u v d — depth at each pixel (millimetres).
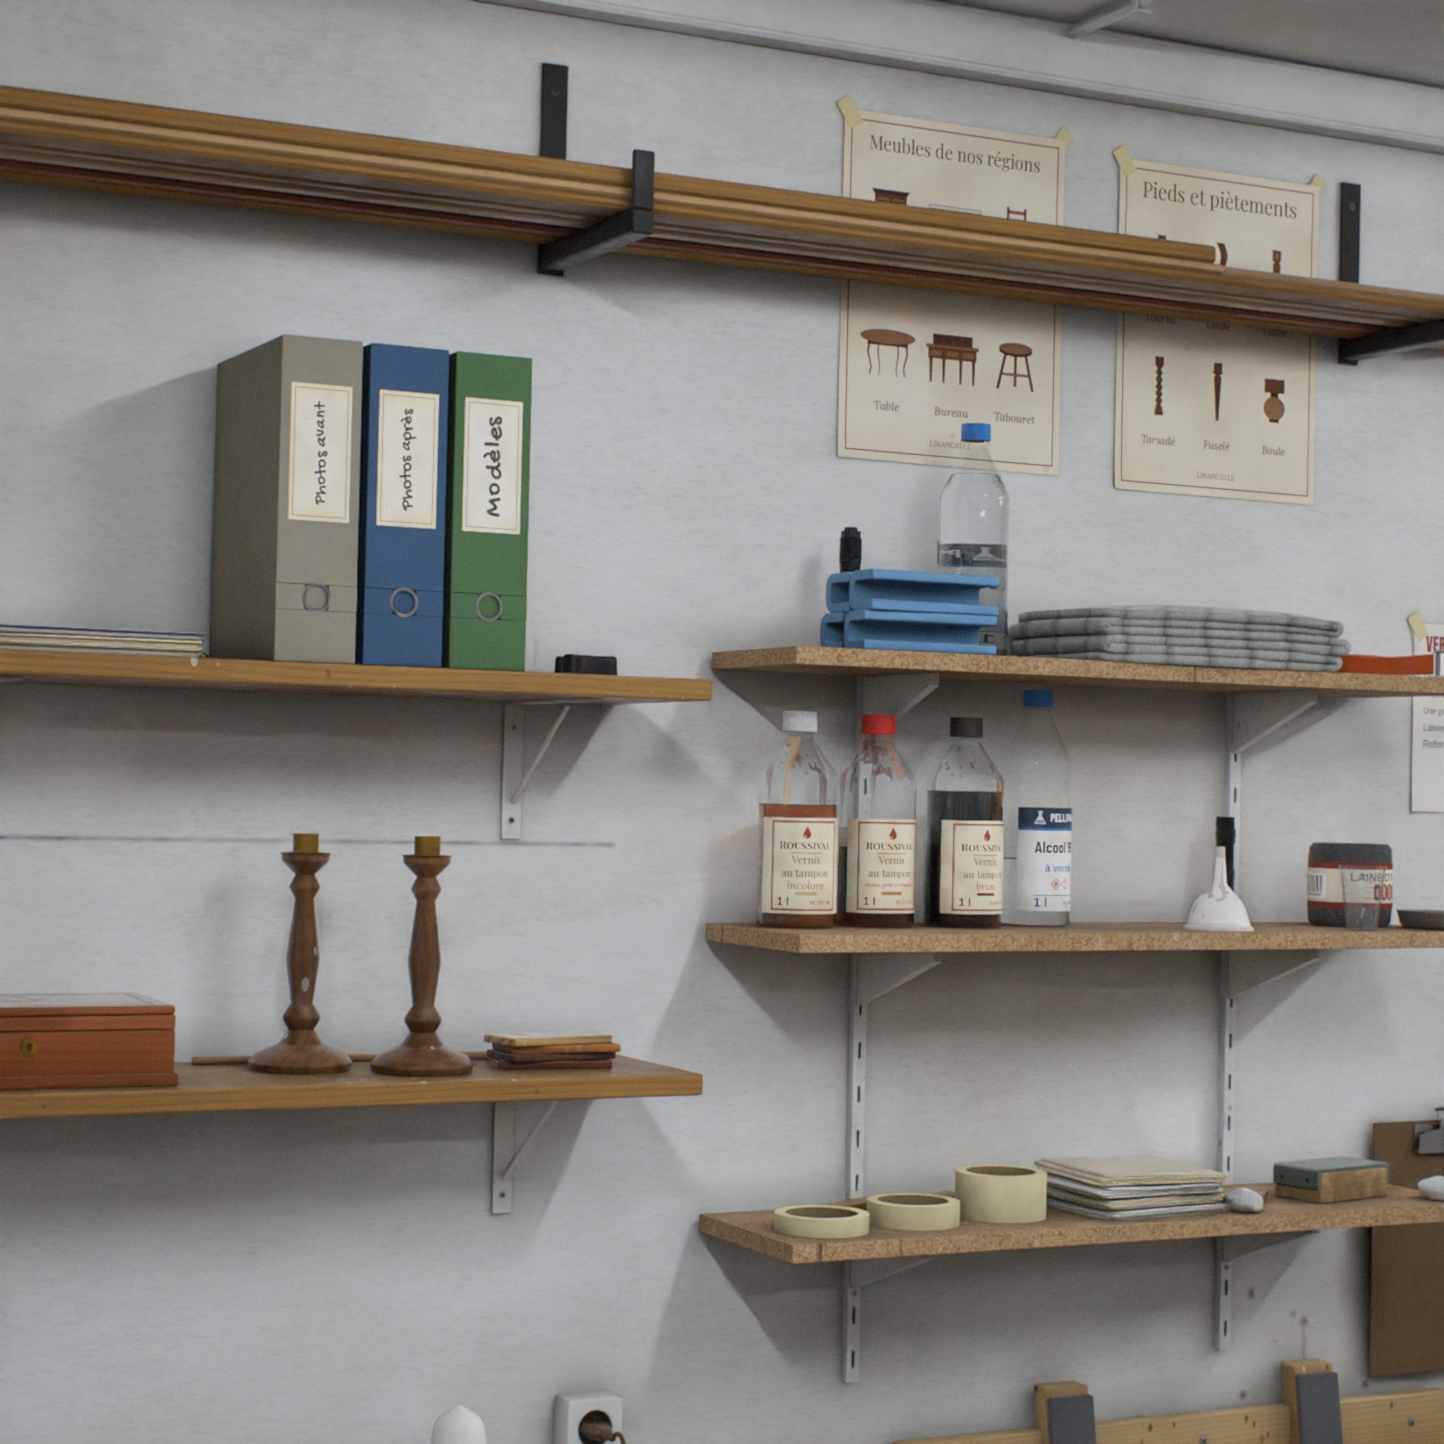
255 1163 2830
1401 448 3514
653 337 3043
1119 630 3058
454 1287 2926
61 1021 2537
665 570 3046
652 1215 3030
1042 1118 3260
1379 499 3497
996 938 2960
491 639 2700
